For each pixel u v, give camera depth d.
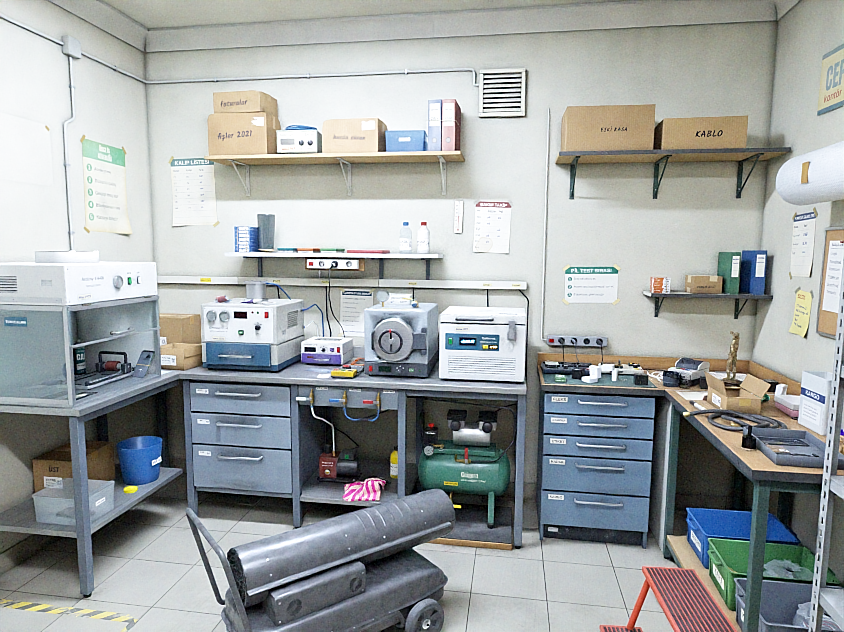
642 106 2.933
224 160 3.407
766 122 3.106
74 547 2.932
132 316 2.999
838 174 1.993
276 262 3.639
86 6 3.083
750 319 3.233
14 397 2.449
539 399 3.431
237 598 1.774
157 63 3.614
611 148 2.976
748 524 2.736
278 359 3.128
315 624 1.975
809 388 2.214
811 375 2.202
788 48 2.917
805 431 2.074
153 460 2.997
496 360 2.917
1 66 2.619
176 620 2.363
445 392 2.919
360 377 3.039
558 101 3.262
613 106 2.952
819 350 2.548
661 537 2.926
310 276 3.614
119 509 2.699
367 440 3.679
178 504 3.435
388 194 3.477
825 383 2.113
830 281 2.447
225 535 3.067
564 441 2.944
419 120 3.397
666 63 3.151
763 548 1.830
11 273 2.383
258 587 1.931
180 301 3.775
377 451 3.676
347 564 2.127
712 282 3.097
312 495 3.128
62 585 2.601
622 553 2.917
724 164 3.163
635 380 2.902
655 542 3.030
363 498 3.059
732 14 3.059
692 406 2.519
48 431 2.943
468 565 2.794
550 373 3.156
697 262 3.243
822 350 2.524
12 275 2.384
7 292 2.396
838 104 2.434
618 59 3.187
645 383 2.895
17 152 2.716
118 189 3.412
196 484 3.198
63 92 2.981
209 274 3.721
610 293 3.335
